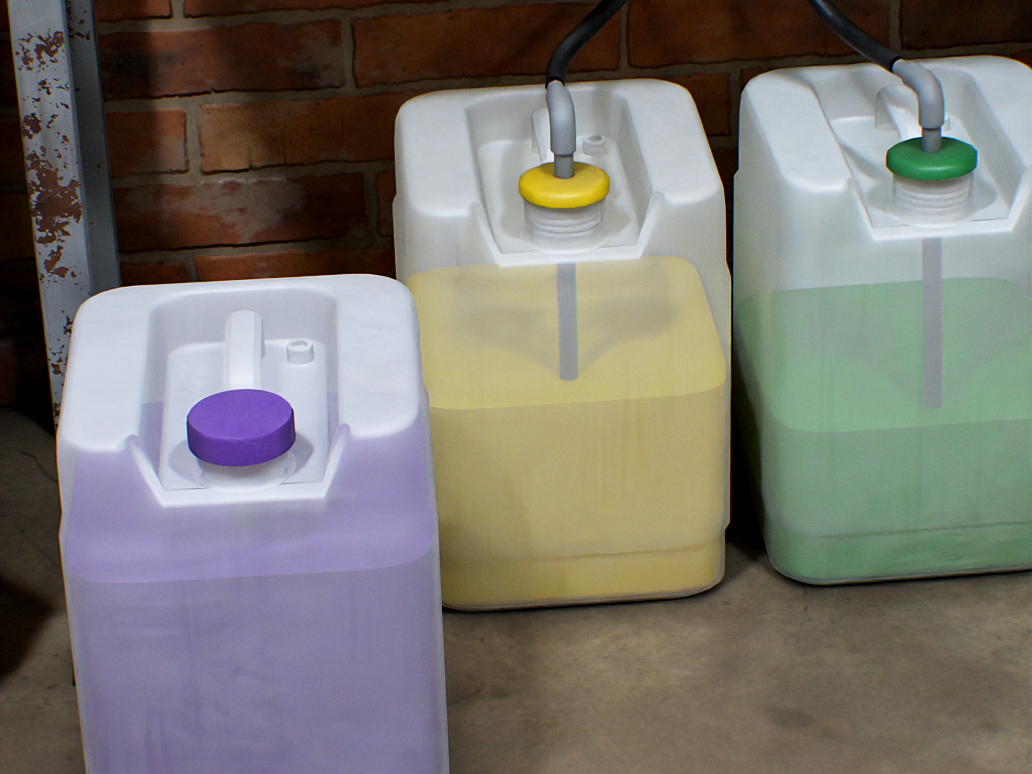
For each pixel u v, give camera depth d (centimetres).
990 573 262.4
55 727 246.7
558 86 245.0
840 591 260.7
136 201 285.0
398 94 282.3
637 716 245.3
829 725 243.3
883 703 245.7
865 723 243.4
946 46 285.0
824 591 260.8
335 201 286.7
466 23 279.7
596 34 281.3
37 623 260.5
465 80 282.3
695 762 239.5
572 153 244.1
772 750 240.6
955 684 247.8
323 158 284.6
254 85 280.6
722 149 287.8
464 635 256.6
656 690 248.5
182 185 284.6
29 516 276.4
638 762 239.7
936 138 245.9
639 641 254.9
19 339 290.5
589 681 249.9
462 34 280.1
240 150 283.5
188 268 288.6
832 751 240.2
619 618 258.1
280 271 289.6
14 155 281.7
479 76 282.2
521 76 282.6
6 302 288.6
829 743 241.1
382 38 279.6
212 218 286.4
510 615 259.1
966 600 258.7
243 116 282.0
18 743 244.9
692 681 249.4
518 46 281.2
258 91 281.0
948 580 261.6
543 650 254.2
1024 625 255.1
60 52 227.1
